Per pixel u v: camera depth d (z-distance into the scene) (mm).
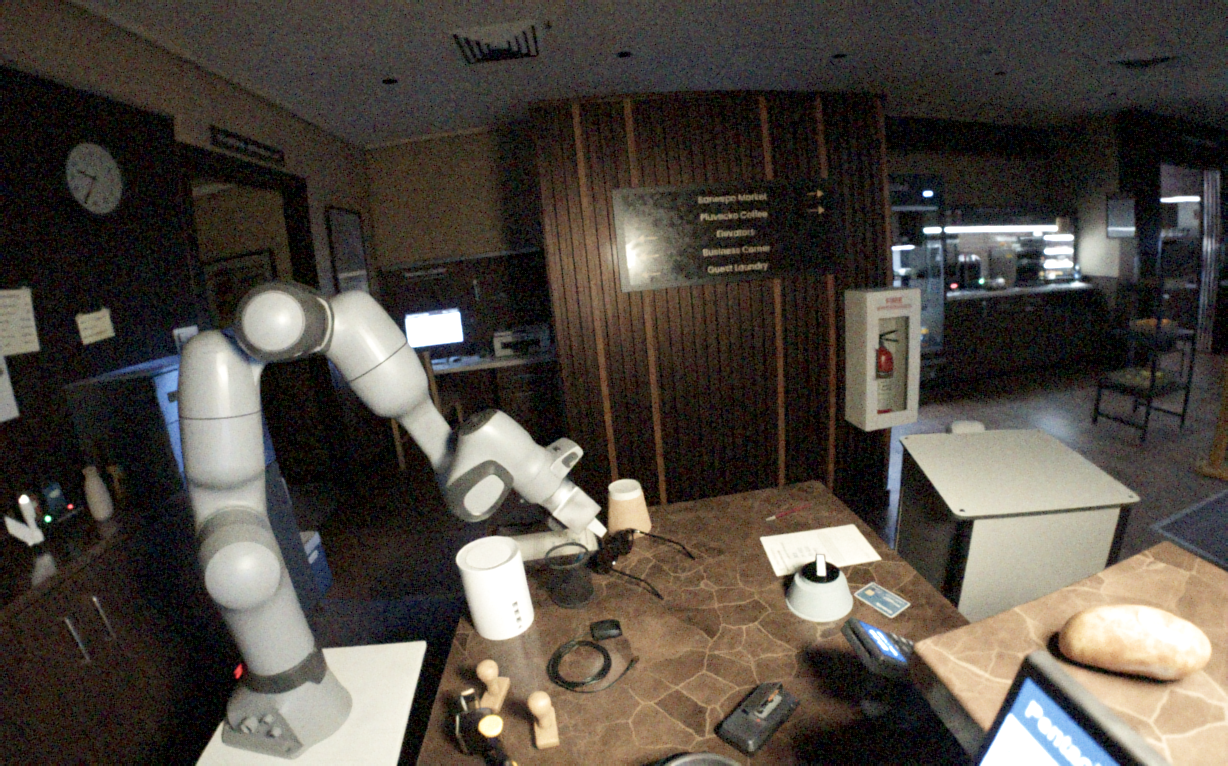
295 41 1972
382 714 658
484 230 4231
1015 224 4496
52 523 932
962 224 4678
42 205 1084
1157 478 2159
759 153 2076
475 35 2315
